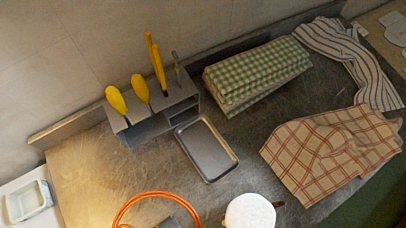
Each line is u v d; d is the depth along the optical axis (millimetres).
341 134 572
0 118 459
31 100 476
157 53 408
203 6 536
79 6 368
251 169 618
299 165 606
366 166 581
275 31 762
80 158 623
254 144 648
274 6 677
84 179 597
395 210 1356
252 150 641
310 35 802
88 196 578
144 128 663
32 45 372
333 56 779
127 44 513
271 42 702
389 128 603
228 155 631
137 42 525
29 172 646
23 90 440
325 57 790
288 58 674
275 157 628
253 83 638
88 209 562
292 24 780
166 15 502
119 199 578
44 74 442
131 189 591
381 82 705
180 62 670
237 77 642
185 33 587
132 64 580
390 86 741
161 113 684
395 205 1370
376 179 1454
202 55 682
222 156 630
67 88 517
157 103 558
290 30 811
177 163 624
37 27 351
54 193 622
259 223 428
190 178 607
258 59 670
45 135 570
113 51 507
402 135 658
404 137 655
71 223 543
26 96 458
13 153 585
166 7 482
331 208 566
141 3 439
